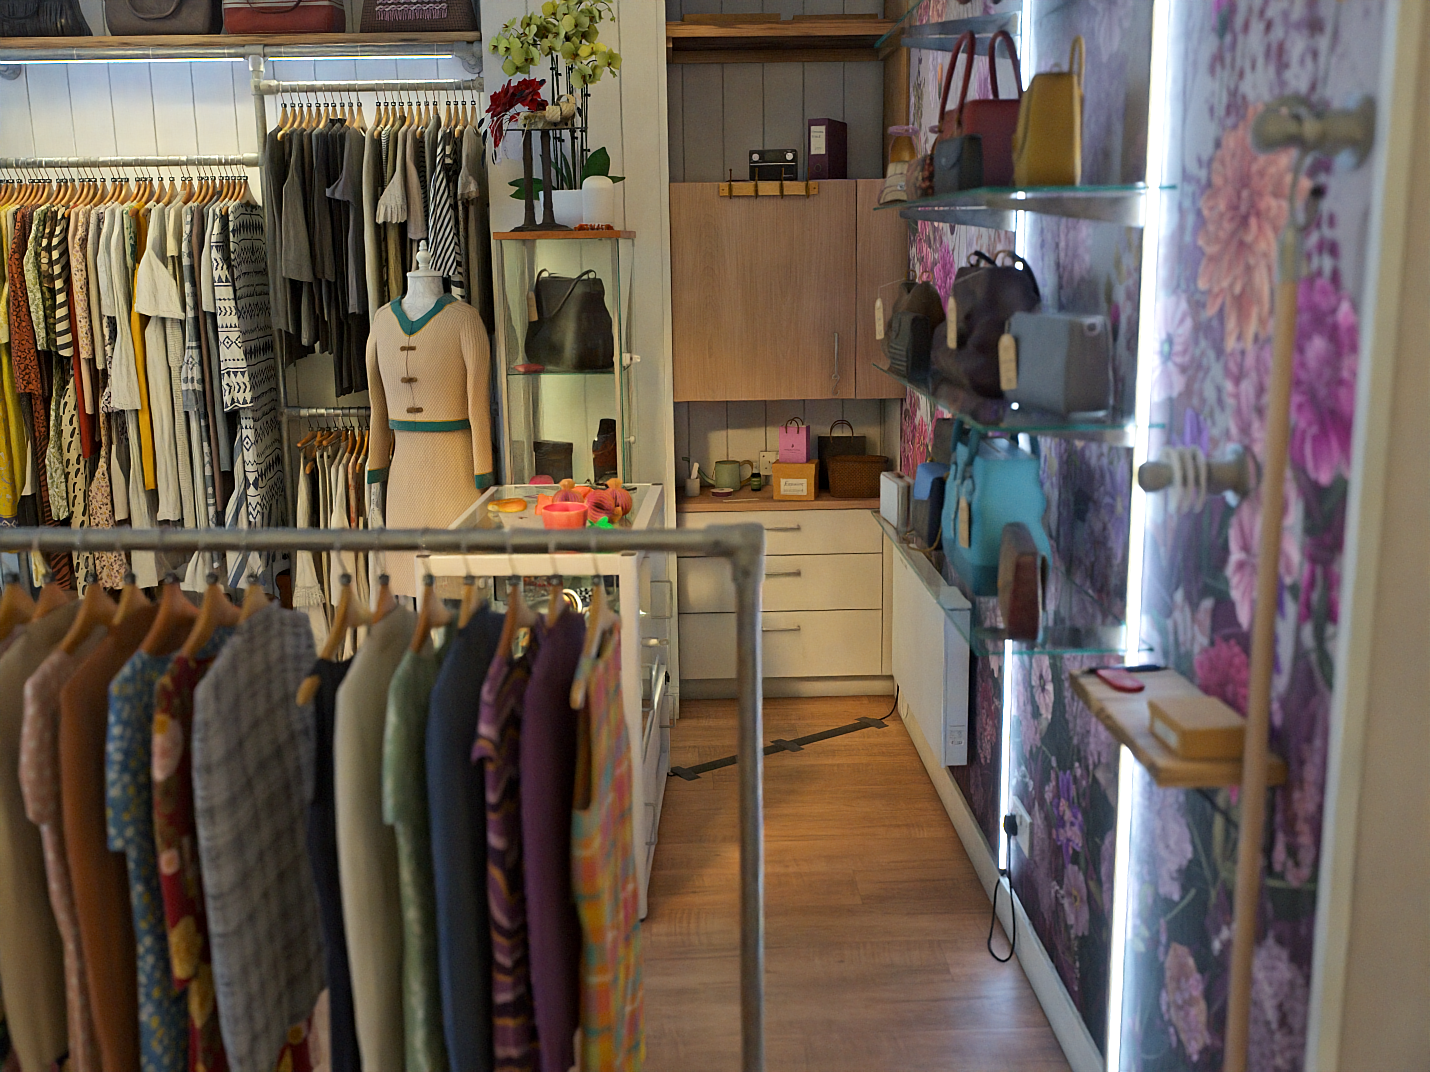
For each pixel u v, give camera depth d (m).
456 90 4.616
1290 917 1.797
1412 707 1.638
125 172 4.941
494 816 1.863
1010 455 2.577
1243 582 1.924
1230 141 1.937
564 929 1.958
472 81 4.599
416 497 4.305
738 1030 2.937
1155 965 2.316
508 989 1.935
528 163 4.303
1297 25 1.725
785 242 4.575
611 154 4.501
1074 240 2.695
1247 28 1.873
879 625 4.974
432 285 4.229
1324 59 1.656
